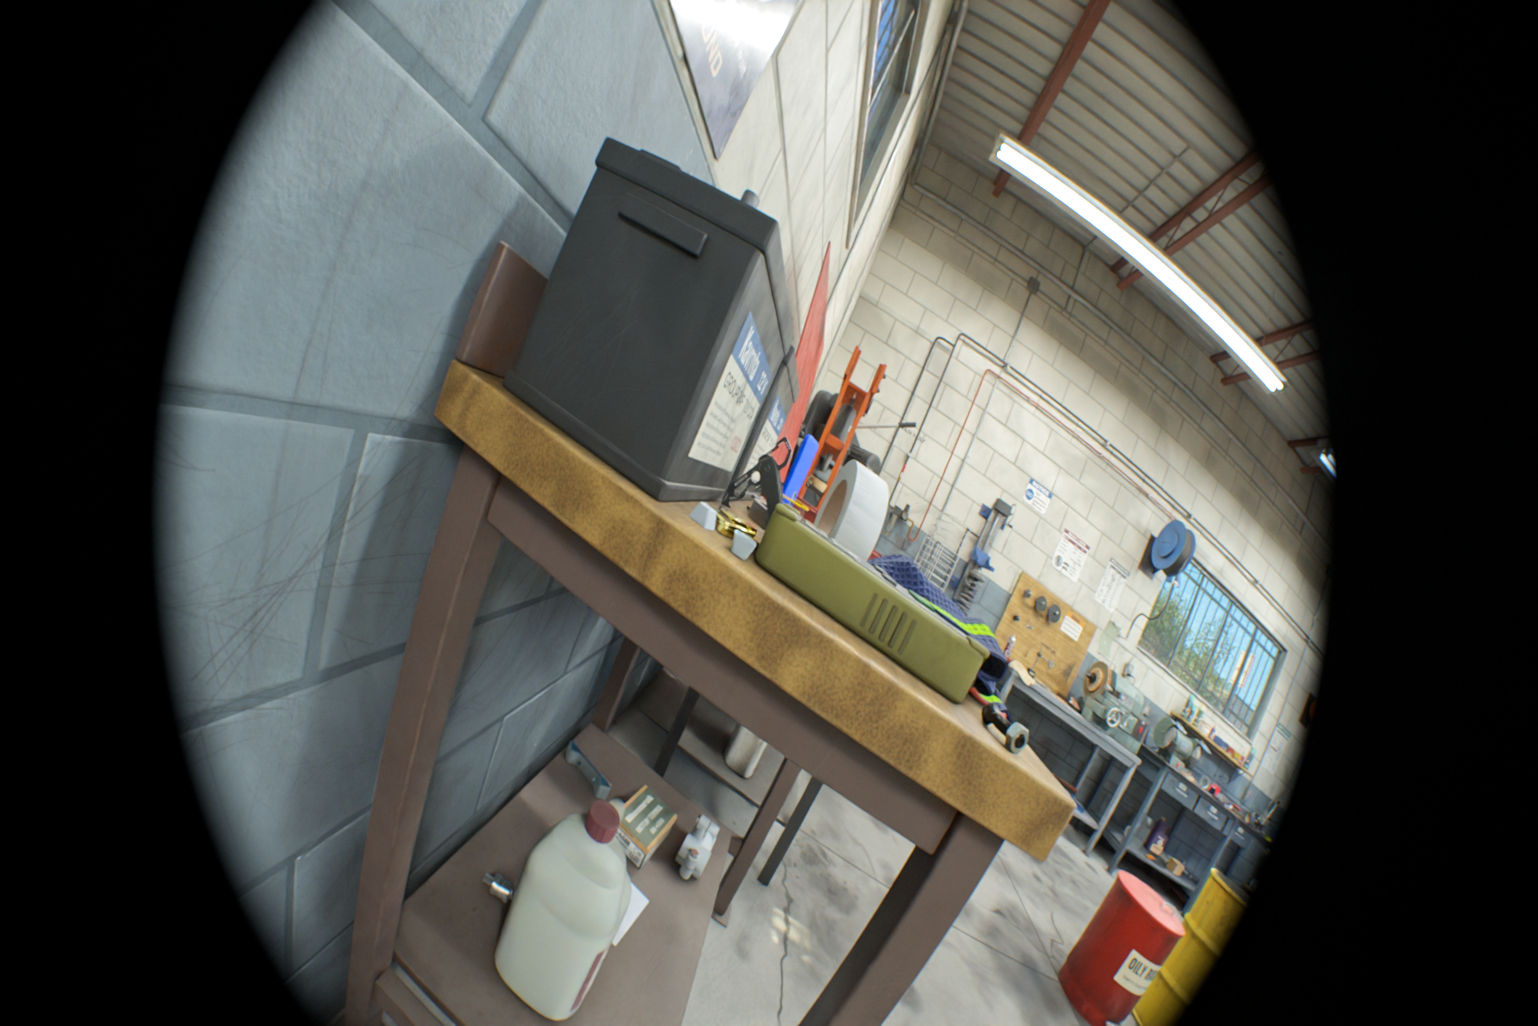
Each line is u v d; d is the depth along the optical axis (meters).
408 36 0.206
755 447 0.665
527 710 0.823
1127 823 3.522
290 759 0.318
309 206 0.200
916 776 0.294
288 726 0.308
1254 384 3.085
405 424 0.342
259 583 0.250
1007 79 2.708
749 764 1.405
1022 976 1.465
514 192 0.347
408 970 0.472
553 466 0.333
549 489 0.334
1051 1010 1.334
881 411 3.866
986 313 3.695
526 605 0.672
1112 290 3.488
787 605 0.307
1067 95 2.493
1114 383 3.512
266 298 0.196
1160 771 2.908
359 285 0.254
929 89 2.580
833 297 2.241
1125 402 3.497
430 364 0.342
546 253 0.416
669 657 0.357
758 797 1.366
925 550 3.805
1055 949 1.726
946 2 1.811
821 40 0.769
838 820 1.880
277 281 0.199
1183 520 3.412
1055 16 2.088
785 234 1.122
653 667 1.929
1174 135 2.118
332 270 0.231
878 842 1.885
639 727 1.683
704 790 1.583
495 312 0.357
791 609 0.307
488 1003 0.502
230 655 0.237
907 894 0.333
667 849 0.960
